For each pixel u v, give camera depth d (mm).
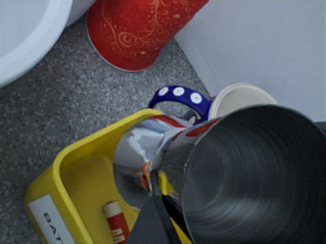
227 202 169
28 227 378
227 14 473
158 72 490
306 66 442
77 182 408
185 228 116
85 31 458
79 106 432
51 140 409
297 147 137
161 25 413
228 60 498
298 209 139
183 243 399
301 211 137
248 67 485
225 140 167
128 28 427
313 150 131
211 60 513
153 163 159
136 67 469
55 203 324
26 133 399
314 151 131
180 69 506
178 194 117
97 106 441
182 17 406
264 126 140
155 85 483
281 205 145
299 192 140
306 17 420
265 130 142
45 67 425
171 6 394
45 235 364
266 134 144
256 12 451
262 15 448
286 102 474
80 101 434
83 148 343
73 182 406
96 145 376
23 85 410
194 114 407
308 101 457
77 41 450
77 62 444
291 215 140
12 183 381
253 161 160
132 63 461
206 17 492
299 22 427
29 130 401
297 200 140
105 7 443
